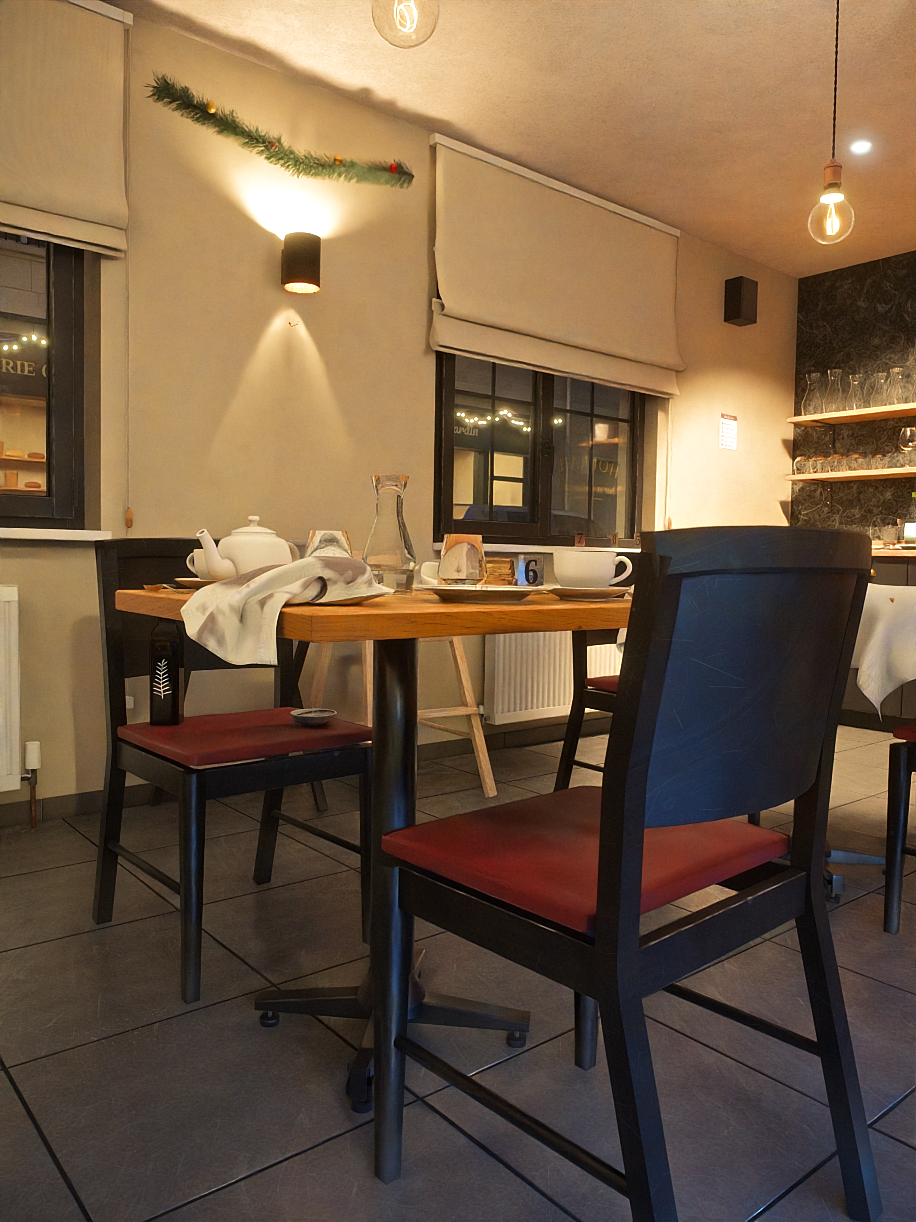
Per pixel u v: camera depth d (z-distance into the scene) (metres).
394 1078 1.161
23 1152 1.210
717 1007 1.257
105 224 2.680
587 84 3.134
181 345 2.924
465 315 3.519
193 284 2.938
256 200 3.060
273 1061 1.448
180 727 1.817
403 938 1.155
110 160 2.698
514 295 3.741
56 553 2.715
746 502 5.001
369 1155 1.222
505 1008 1.529
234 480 3.068
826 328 5.091
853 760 3.795
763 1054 1.493
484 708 3.802
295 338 3.184
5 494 2.679
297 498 3.225
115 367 2.795
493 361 3.698
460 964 1.813
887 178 3.837
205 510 3.008
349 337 3.324
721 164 3.743
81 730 2.790
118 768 1.890
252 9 2.730
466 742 3.784
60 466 2.740
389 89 3.192
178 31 2.850
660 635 0.839
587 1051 1.435
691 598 0.852
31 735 2.698
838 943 1.941
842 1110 1.118
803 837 1.150
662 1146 0.875
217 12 2.747
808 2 2.642
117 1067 1.421
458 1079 1.067
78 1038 1.504
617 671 4.232
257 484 3.123
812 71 3.016
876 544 4.874
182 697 1.865
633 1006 0.886
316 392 3.249
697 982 1.750
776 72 3.028
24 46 2.532
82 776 2.800
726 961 1.845
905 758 1.962
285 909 2.081
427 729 3.658
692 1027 1.578
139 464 2.859
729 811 0.929
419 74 3.089
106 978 1.721
